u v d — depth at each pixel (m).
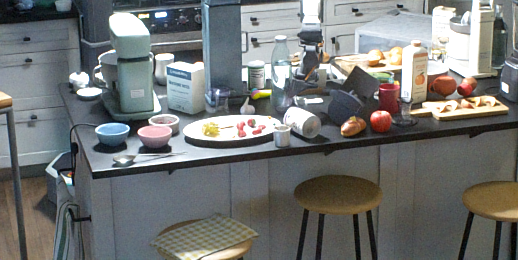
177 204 4.308
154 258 4.360
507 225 4.771
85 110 4.358
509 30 7.271
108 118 4.268
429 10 7.029
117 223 4.266
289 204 4.444
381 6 6.279
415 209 4.615
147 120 4.241
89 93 4.523
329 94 4.495
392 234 4.615
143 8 5.901
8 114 4.324
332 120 4.211
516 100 4.341
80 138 4.073
